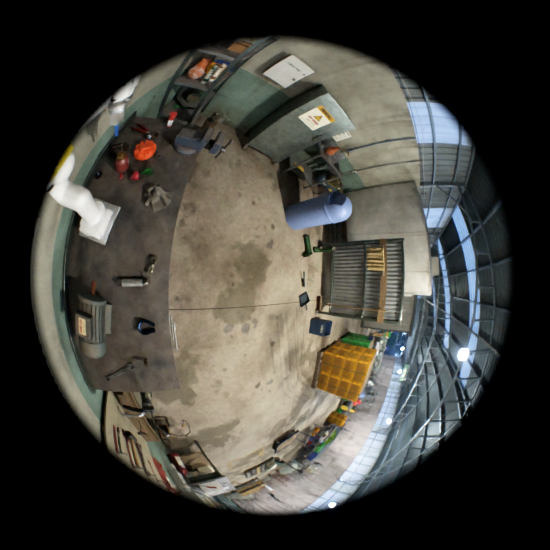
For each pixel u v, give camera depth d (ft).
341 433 16.407
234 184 5.834
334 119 3.438
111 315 1.279
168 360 1.868
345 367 9.611
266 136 5.007
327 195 6.180
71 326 0.619
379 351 25.697
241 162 5.956
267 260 7.227
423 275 6.621
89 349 0.663
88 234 0.853
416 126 2.228
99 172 0.794
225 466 4.300
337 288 9.647
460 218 5.948
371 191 9.332
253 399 6.623
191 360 4.683
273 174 7.383
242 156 5.954
